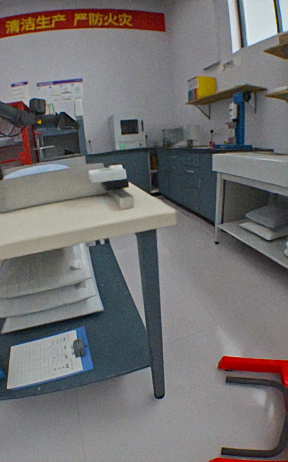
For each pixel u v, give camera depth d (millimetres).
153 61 3427
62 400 766
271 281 1408
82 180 579
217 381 818
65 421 681
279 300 1225
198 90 2523
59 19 2628
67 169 554
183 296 1366
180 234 2257
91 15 2758
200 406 726
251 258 1712
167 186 3301
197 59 2762
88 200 564
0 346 777
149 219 414
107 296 1083
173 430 648
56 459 538
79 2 2588
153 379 723
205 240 2085
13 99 2947
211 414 689
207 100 2599
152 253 493
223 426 637
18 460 507
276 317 1104
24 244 351
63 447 583
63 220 425
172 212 425
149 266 504
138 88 3554
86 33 2882
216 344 1002
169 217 427
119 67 3303
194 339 1046
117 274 1264
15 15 2341
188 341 1039
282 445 483
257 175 1294
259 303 1228
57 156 3409
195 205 2586
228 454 522
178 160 2764
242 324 1098
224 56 2243
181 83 3374
